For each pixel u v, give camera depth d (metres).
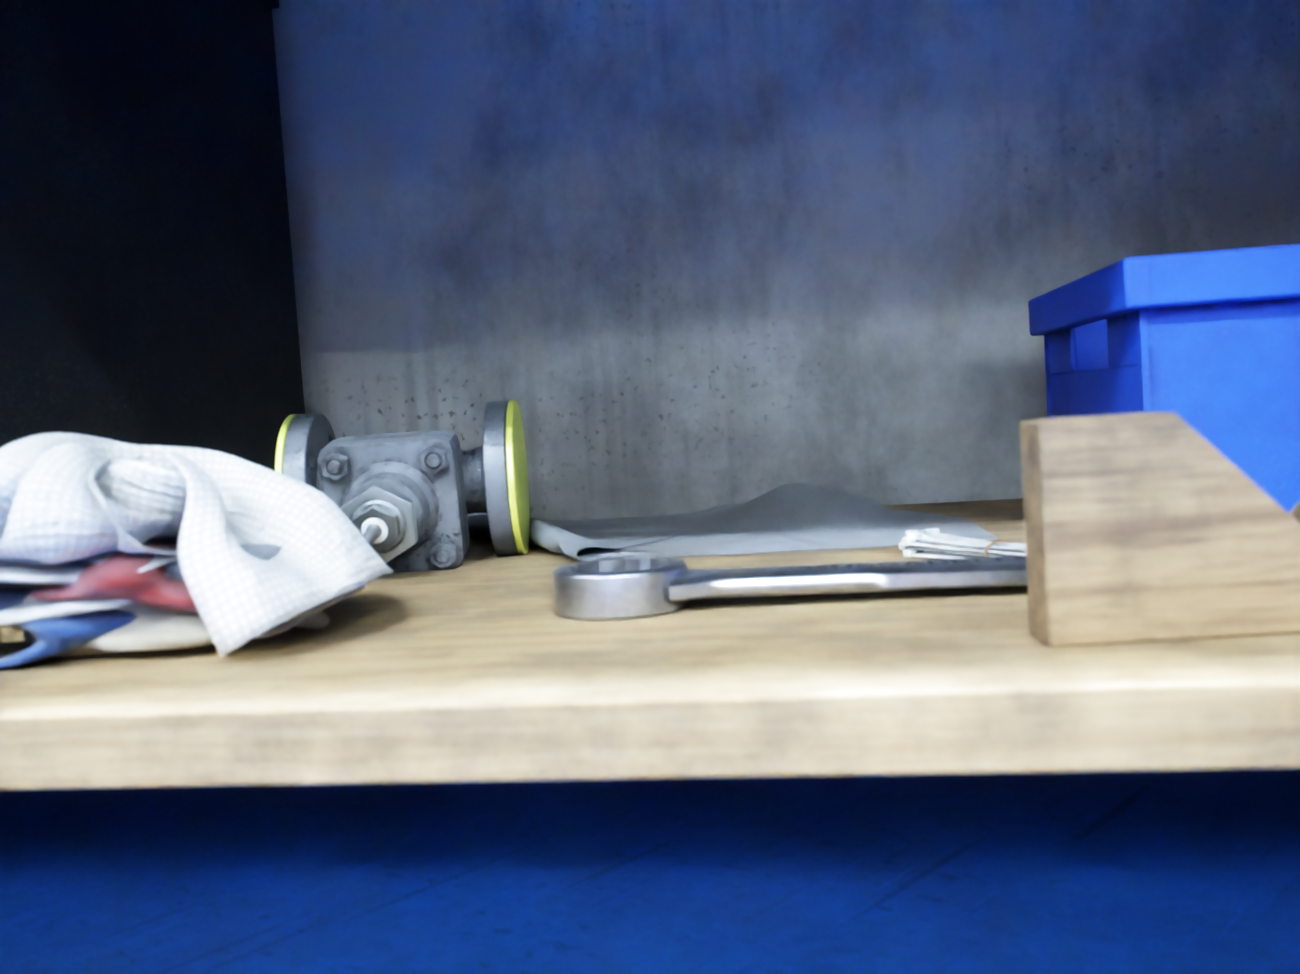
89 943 0.642
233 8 1.051
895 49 1.108
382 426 1.209
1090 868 0.654
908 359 1.125
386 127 1.188
